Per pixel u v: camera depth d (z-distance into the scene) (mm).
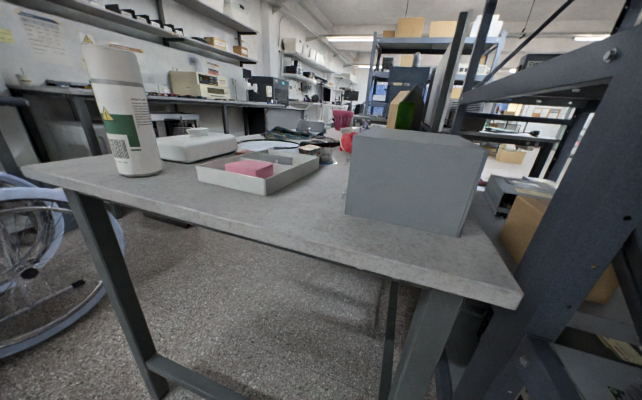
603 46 336
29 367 796
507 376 420
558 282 334
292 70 4687
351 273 1376
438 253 254
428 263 235
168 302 1087
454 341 845
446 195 274
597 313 428
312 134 1132
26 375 774
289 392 785
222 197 352
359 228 293
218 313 1052
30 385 749
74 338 899
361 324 1054
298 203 353
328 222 302
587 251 309
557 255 338
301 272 1351
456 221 281
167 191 358
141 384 775
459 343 839
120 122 368
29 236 1475
